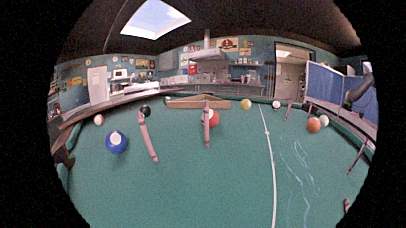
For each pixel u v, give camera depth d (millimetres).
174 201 72
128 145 153
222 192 88
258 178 102
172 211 60
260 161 132
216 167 127
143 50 2524
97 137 146
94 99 1108
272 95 2041
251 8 915
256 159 137
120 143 114
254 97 549
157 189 83
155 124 263
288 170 102
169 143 179
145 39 1814
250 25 1531
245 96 573
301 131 206
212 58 2213
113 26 542
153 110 410
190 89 2344
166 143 178
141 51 2464
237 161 137
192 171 119
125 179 79
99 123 201
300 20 679
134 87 1331
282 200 62
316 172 75
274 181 91
